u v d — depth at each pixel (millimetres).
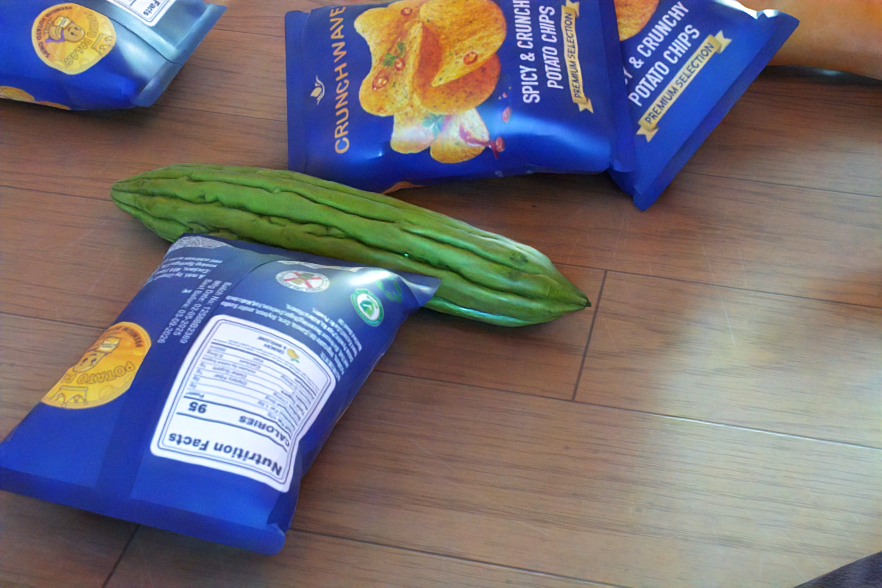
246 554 461
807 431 513
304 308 484
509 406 522
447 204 630
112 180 641
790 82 727
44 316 560
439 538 468
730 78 629
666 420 517
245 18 775
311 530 470
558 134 602
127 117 687
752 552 466
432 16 623
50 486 451
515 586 452
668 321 564
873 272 593
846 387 534
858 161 665
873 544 469
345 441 505
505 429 512
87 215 618
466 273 542
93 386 461
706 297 577
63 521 472
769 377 537
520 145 606
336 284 499
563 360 544
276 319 477
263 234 561
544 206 630
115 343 472
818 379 537
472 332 556
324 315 485
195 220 574
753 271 593
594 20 635
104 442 452
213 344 466
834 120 696
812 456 503
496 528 472
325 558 460
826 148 674
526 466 496
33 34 661
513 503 482
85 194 631
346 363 483
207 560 459
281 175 573
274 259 519
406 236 547
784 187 646
